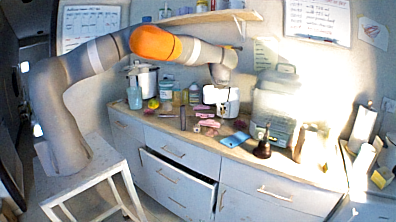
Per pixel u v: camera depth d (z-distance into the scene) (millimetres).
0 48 956
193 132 813
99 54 443
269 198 607
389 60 444
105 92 1493
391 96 488
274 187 580
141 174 1212
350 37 557
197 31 1083
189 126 874
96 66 460
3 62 1203
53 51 897
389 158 384
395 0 258
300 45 754
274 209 608
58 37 899
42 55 4438
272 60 874
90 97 1357
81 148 538
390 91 487
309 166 552
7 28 1138
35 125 2399
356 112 661
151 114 976
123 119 1092
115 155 626
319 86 762
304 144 547
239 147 696
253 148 688
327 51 675
